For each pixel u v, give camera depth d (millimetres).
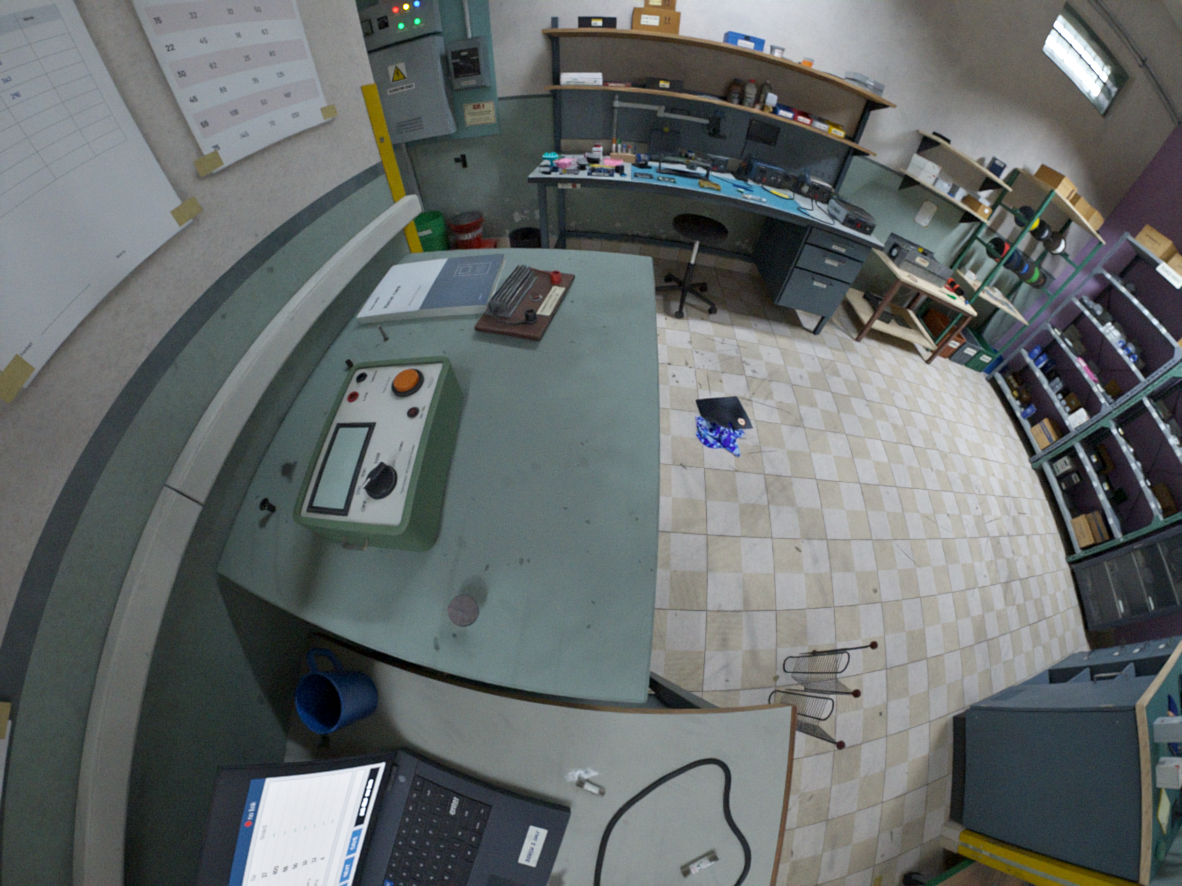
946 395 1738
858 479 1382
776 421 1559
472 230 2055
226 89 123
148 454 164
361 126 324
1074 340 999
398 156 1728
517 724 339
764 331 1931
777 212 1283
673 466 1428
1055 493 1129
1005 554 1070
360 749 297
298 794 161
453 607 224
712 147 1544
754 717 332
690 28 953
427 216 2126
